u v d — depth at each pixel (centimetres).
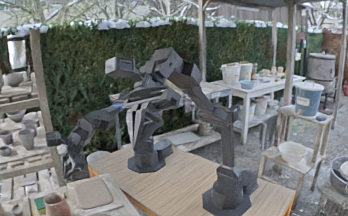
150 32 294.7
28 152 106.8
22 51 120.7
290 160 182.9
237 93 301.9
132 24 278.4
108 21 257.7
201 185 104.8
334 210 143.3
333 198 133.8
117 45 268.9
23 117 150.9
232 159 83.7
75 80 251.7
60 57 238.7
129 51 284.9
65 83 248.0
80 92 260.2
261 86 307.1
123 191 102.5
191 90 58.5
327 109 412.6
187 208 90.2
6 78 104.6
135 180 110.0
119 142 272.6
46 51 228.1
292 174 234.0
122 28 271.6
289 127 218.0
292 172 237.6
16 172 95.3
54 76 239.9
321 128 169.6
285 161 187.4
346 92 508.7
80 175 248.7
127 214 80.9
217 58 392.9
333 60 399.7
